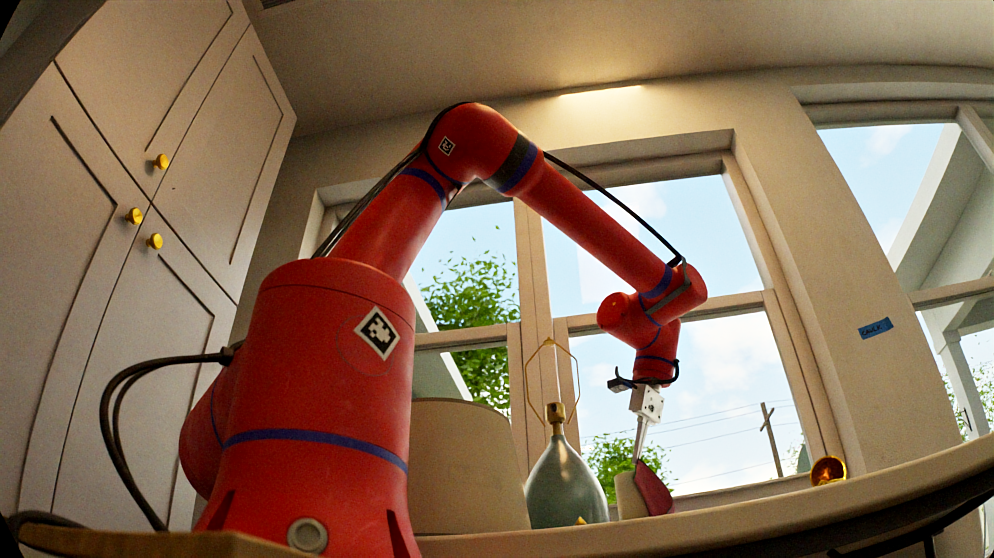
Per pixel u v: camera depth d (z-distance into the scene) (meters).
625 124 1.936
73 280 0.790
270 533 0.327
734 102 1.930
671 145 1.908
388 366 0.463
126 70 0.948
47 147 0.734
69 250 0.786
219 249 1.274
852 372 1.262
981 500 0.696
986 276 1.441
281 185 2.047
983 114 1.926
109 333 0.862
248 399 0.412
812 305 1.396
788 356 1.430
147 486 0.892
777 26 1.880
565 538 0.589
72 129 0.791
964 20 1.729
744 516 0.567
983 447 0.532
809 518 0.549
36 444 0.637
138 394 0.923
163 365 0.434
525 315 1.642
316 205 1.988
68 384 0.739
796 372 1.398
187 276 1.126
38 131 0.703
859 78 1.935
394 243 0.844
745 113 1.886
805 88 1.956
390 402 0.448
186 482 1.005
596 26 1.902
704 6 1.831
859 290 1.394
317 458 0.380
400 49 1.944
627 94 2.039
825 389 1.346
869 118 2.003
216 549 0.166
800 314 1.484
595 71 2.054
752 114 1.878
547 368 1.528
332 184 1.994
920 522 0.825
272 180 1.569
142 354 0.954
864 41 1.898
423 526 0.639
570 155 1.934
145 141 1.016
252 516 0.337
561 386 1.496
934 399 1.165
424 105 2.148
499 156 0.966
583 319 1.609
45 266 0.724
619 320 1.247
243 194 1.411
